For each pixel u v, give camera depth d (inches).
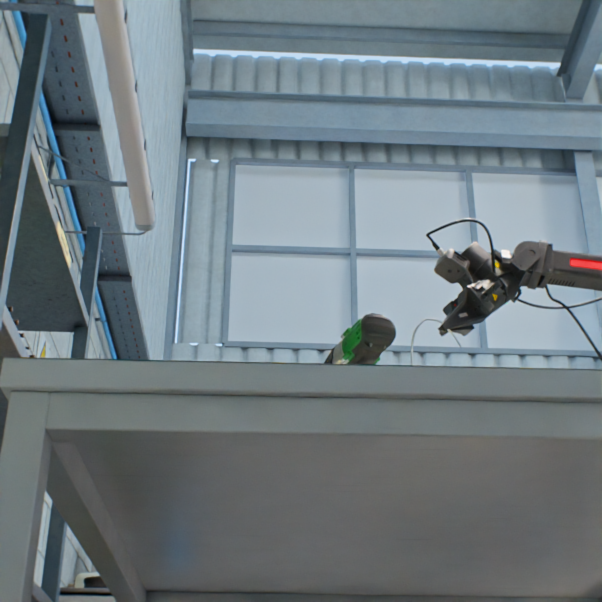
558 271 67.38
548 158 425.24
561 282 68.42
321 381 40.17
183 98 415.31
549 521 56.26
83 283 95.86
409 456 46.67
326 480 49.97
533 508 54.02
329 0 418.96
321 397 40.28
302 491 51.63
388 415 39.98
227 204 406.25
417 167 418.70
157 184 327.78
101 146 156.88
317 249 397.10
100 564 59.41
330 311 387.01
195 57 442.87
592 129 412.84
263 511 54.94
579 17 417.14
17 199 65.50
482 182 419.83
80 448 46.04
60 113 149.71
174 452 46.43
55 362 40.18
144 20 283.20
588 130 412.49
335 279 393.97
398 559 64.43
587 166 413.19
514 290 66.94
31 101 69.25
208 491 51.76
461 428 39.82
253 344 375.71
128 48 110.22
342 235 403.97
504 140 408.16
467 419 40.01
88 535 53.53
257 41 437.99
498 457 46.70
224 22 427.88
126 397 39.98
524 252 67.34
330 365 40.52
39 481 38.54
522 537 59.37
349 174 415.31
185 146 408.58
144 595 72.24
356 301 386.56
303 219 406.79
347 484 50.53
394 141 409.32
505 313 390.17
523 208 414.44
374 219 408.40
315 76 440.82
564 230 410.13
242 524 57.31
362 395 40.17
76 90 145.01
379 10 423.32
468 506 53.79
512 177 421.80
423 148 424.53
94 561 58.75
